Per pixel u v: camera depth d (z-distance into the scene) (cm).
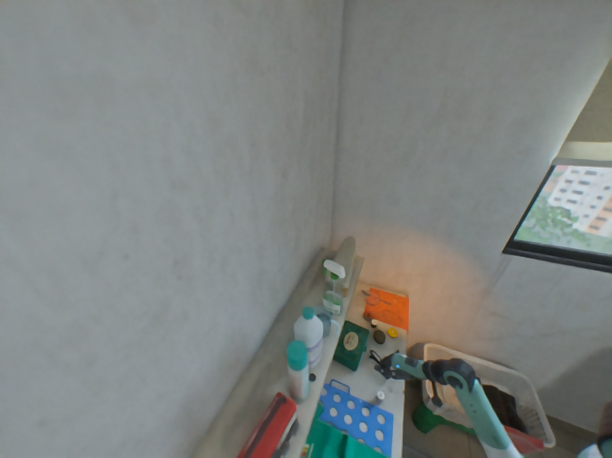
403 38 88.2
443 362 69.9
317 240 122.9
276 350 79.9
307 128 82.0
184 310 45.3
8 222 22.1
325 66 85.8
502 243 109.0
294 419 56.9
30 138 22.4
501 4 74.1
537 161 89.2
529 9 72.2
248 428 61.1
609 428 40.4
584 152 79.9
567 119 80.4
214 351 57.2
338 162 124.0
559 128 82.3
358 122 109.8
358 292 149.7
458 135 95.8
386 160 112.9
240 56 45.5
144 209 34.0
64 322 27.8
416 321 156.1
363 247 144.6
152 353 40.4
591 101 73.7
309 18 67.7
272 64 55.6
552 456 136.3
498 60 80.5
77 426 31.5
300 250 101.1
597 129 76.0
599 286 100.9
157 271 38.1
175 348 45.1
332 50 89.0
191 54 36.0
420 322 155.1
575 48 72.2
